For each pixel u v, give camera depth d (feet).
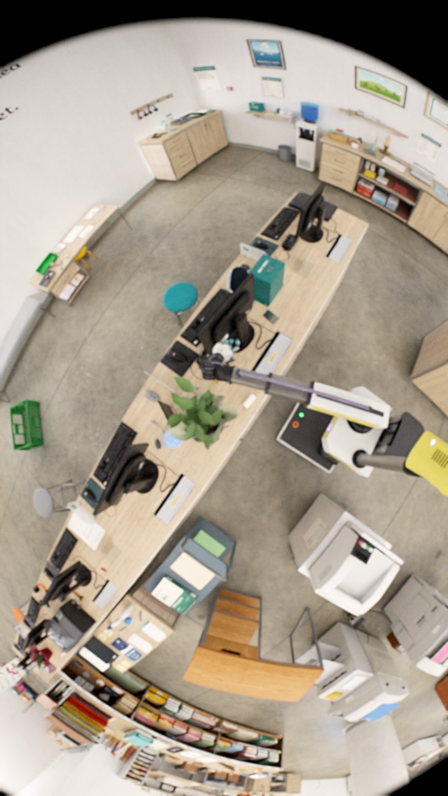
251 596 7.321
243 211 8.312
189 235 8.787
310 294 4.654
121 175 7.855
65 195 6.766
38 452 9.800
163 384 5.274
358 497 6.896
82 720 4.400
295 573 7.183
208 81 3.653
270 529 7.497
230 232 8.382
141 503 5.240
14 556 10.110
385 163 4.019
